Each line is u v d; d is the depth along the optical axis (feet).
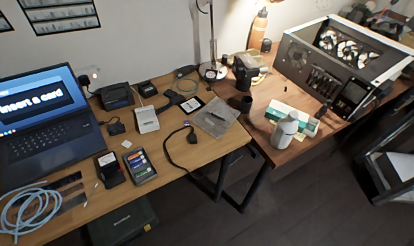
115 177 2.244
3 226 1.903
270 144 2.686
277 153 2.605
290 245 4.124
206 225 4.267
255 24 3.509
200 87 3.310
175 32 3.093
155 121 2.700
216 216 4.392
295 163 5.326
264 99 3.215
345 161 5.452
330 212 4.584
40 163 2.281
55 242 3.916
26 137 2.478
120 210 3.920
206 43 3.531
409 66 2.877
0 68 2.301
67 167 2.322
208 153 2.554
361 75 2.639
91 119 2.712
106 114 2.844
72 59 2.612
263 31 3.564
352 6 4.763
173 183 4.798
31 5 2.072
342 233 4.323
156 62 3.282
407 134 6.188
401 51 3.099
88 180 2.243
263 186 4.881
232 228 4.260
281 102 3.186
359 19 4.798
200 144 2.630
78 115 2.740
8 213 1.992
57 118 2.633
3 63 2.283
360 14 4.711
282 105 2.996
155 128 2.699
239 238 4.149
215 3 3.099
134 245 3.960
